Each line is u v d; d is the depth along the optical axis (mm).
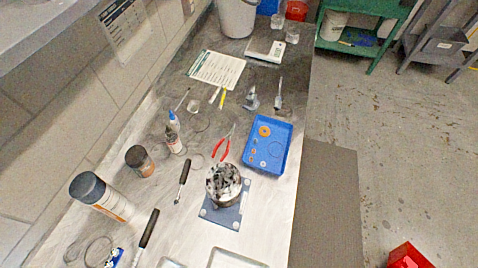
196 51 1153
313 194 1650
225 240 646
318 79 2357
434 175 1733
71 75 597
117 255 611
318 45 2340
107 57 701
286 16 2432
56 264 616
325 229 1512
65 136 618
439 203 1612
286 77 1036
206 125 882
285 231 658
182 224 671
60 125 597
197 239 648
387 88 2273
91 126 697
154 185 742
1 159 487
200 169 775
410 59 2226
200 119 900
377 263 1401
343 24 2236
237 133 859
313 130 1984
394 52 2594
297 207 1597
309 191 1664
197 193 726
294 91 984
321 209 1588
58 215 652
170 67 1046
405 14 1862
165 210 695
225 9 1086
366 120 2043
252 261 603
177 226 668
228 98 963
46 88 543
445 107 2121
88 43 626
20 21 316
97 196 518
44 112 550
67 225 660
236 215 674
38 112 537
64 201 661
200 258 620
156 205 704
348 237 1481
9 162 502
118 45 730
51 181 607
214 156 803
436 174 1738
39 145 556
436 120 2035
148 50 895
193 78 1037
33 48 308
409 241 1472
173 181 750
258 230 660
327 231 1505
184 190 732
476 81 2312
